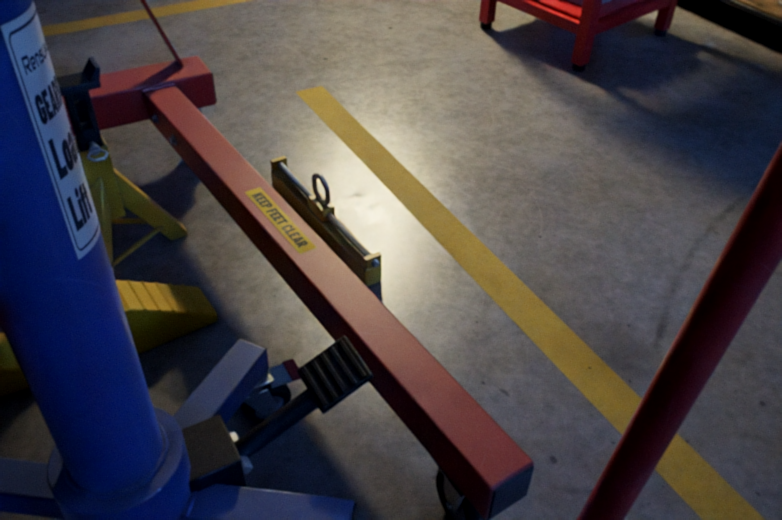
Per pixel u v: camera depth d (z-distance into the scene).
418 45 2.238
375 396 1.196
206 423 0.923
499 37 2.298
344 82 2.039
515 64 2.153
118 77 1.568
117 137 1.788
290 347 1.273
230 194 1.279
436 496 1.058
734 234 0.360
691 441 1.143
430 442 0.934
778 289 1.421
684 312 1.365
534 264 1.460
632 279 1.433
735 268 0.360
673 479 1.089
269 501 0.869
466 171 1.711
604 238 1.530
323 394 0.922
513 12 2.457
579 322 1.338
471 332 1.312
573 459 1.112
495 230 1.542
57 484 0.796
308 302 1.137
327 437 1.132
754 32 2.378
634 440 0.437
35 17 0.507
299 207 1.542
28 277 0.584
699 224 1.575
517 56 2.195
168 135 1.495
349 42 2.242
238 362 1.034
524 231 1.541
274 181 1.618
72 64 2.083
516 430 1.151
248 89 1.994
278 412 0.936
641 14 2.177
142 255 1.452
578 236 1.533
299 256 1.145
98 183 1.312
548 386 1.221
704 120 1.924
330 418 1.160
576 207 1.612
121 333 0.690
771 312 1.371
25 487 0.875
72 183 0.573
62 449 0.745
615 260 1.476
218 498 0.870
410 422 0.966
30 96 0.510
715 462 1.114
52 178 0.551
